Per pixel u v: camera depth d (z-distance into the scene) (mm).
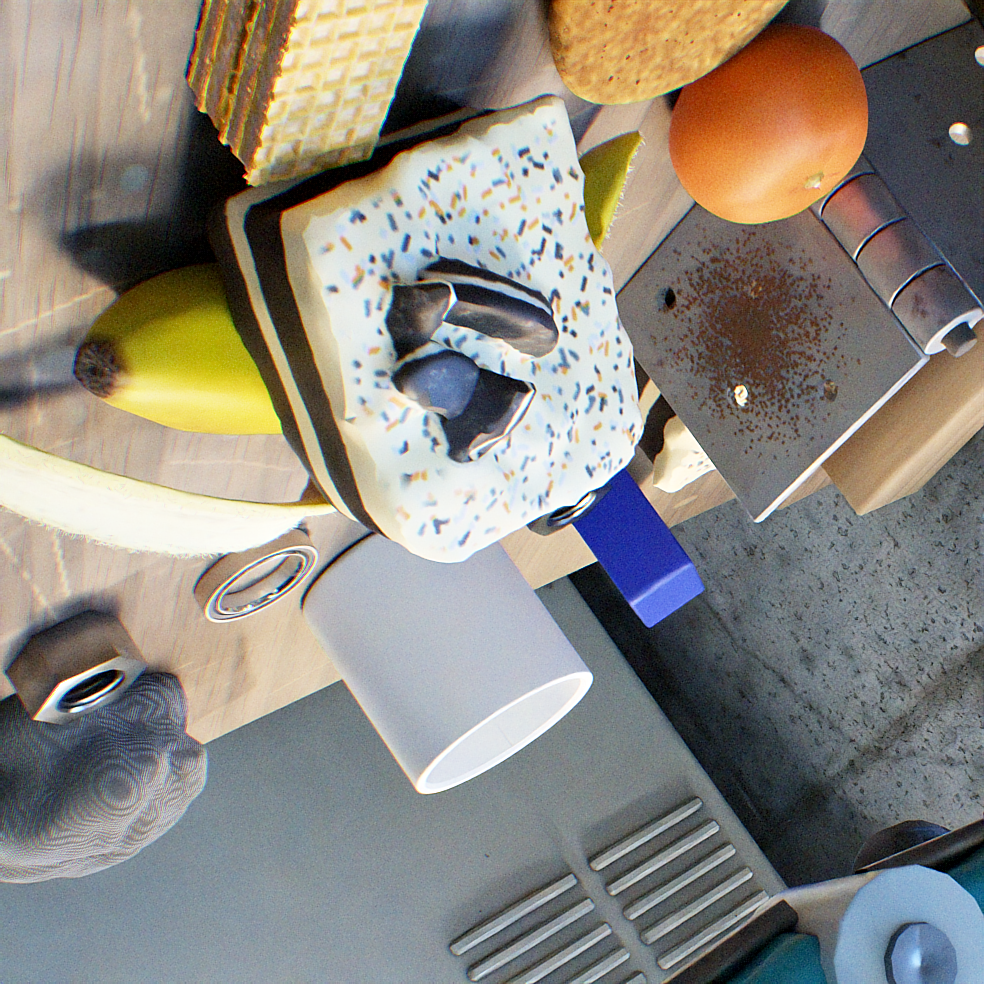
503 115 306
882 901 87
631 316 470
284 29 246
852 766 923
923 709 860
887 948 87
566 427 328
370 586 505
